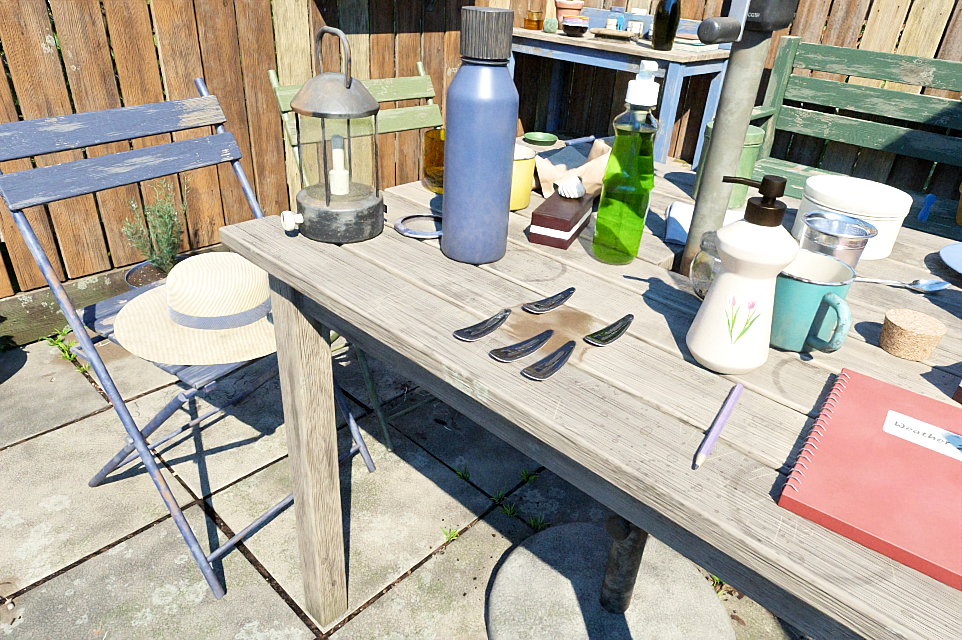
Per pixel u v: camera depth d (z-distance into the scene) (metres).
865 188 0.883
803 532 0.424
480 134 0.683
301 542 1.064
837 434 0.500
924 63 2.071
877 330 0.683
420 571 1.254
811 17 2.332
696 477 0.464
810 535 0.422
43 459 1.450
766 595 0.482
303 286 0.708
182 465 1.464
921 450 0.489
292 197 2.313
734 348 0.568
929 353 0.628
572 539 1.272
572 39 2.505
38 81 1.637
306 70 2.167
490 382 0.551
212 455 1.498
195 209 2.064
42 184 1.026
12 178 0.996
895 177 2.314
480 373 0.562
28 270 1.779
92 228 1.861
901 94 2.139
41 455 1.461
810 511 0.430
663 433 0.506
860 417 0.521
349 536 1.317
